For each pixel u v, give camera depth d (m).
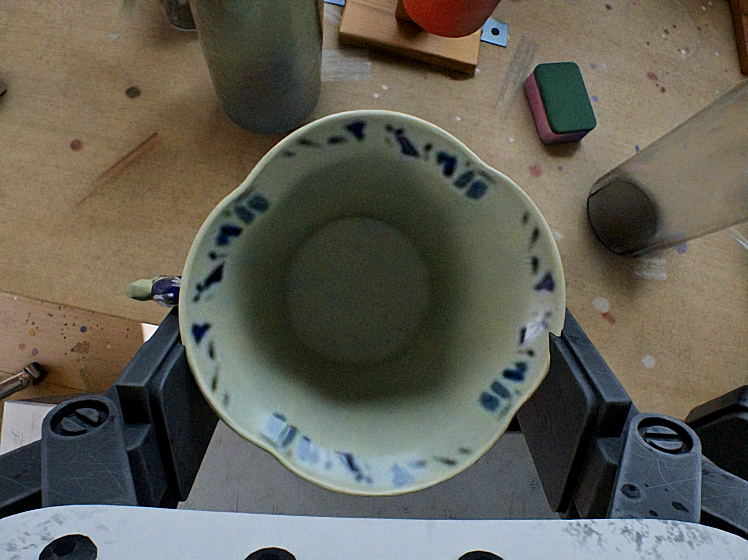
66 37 0.456
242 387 0.104
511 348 0.111
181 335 0.096
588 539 0.052
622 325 0.476
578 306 0.474
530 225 0.105
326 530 0.053
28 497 0.069
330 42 0.488
